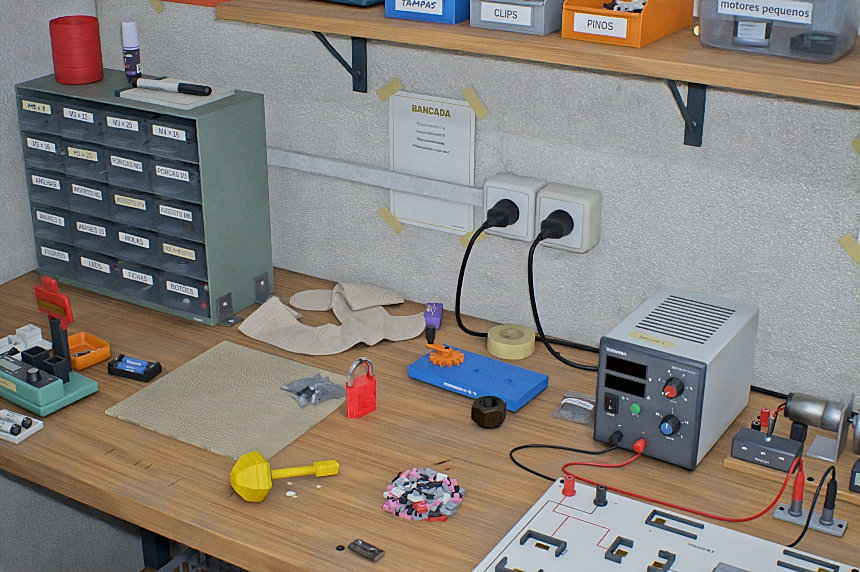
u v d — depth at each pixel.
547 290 1.823
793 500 1.391
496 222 1.719
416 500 1.398
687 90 1.601
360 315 1.898
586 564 1.297
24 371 1.640
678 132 1.628
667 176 1.658
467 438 1.568
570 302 1.809
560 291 1.812
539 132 1.738
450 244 1.887
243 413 1.618
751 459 1.486
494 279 1.866
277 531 1.380
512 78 1.730
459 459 1.521
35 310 1.924
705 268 1.676
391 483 1.471
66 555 2.325
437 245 1.900
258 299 1.952
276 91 1.961
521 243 1.819
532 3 1.432
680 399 1.459
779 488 1.459
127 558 2.485
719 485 1.466
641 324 1.530
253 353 1.779
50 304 1.649
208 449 1.539
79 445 1.550
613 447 1.525
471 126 1.789
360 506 1.426
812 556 1.308
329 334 1.833
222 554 1.384
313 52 1.896
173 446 1.548
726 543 1.331
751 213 1.613
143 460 1.518
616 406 1.513
